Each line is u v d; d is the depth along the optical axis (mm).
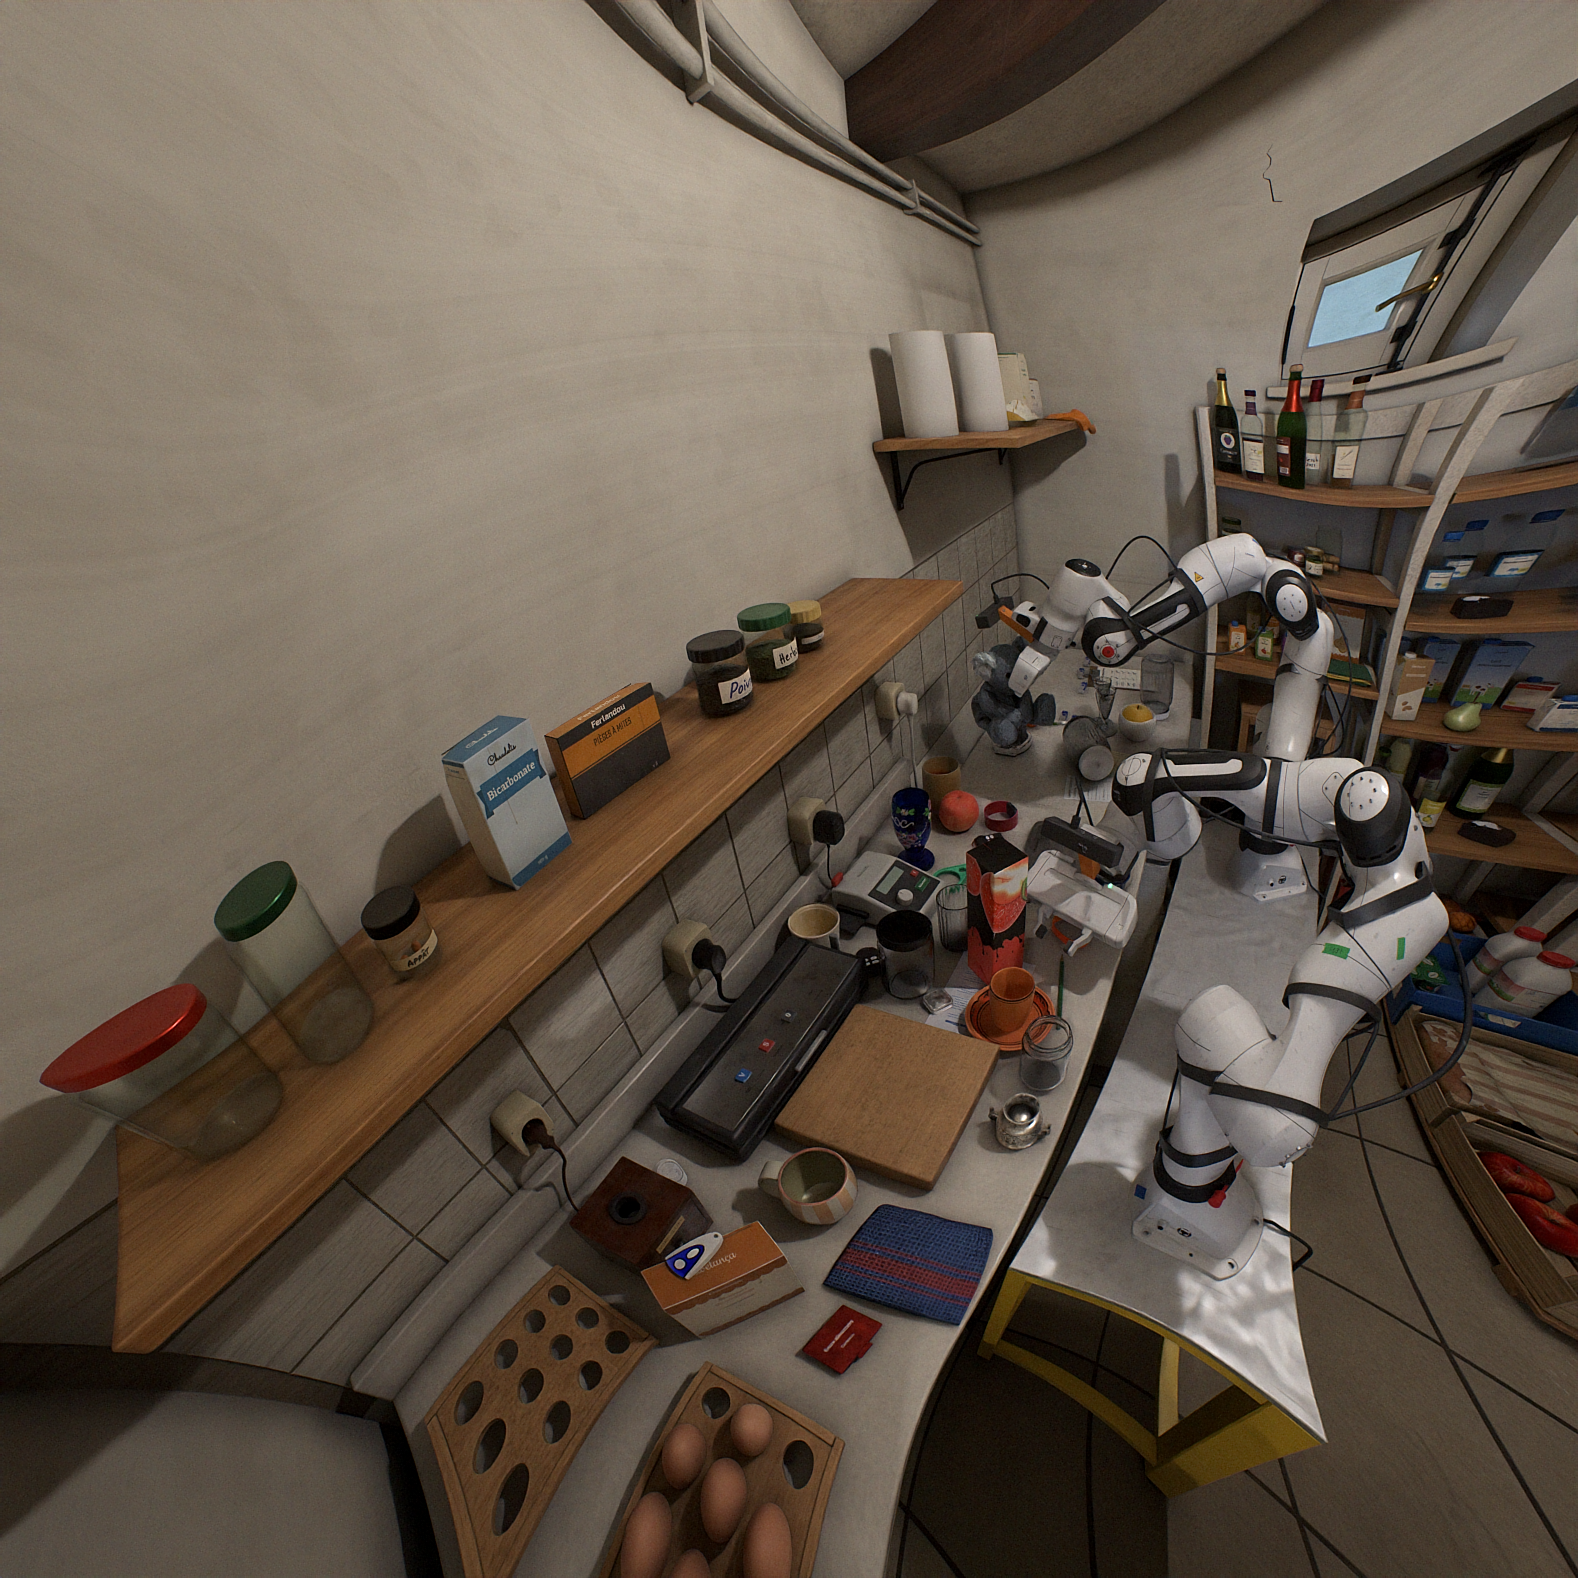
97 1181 382
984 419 1284
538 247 564
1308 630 956
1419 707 1494
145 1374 429
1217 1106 588
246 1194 317
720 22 664
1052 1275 727
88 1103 371
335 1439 524
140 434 344
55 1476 373
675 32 608
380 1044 435
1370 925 526
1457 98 1135
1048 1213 824
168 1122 372
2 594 316
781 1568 409
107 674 346
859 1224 753
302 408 417
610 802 699
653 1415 539
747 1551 414
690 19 634
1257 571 994
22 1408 383
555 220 568
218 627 401
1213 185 1289
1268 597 968
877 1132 835
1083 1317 1154
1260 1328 605
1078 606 1224
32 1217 367
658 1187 734
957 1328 591
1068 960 1079
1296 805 719
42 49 326
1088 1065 1726
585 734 659
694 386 846
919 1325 605
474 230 497
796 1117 876
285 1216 313
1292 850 1227
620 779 706
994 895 964
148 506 350
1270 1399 569
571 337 653
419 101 445
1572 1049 1301
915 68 913
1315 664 988
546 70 526
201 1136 357
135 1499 390
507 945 526
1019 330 1795
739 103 713
